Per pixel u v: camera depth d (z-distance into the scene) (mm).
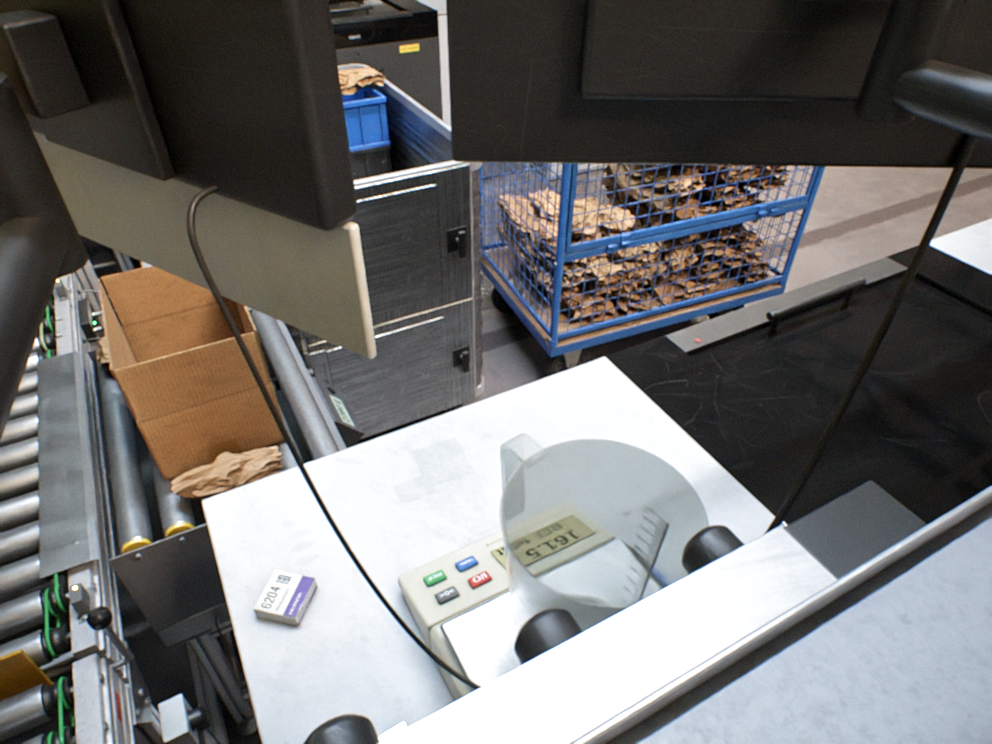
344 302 335
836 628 253
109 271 3220
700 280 2609
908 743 222
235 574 790
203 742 1582
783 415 1031
